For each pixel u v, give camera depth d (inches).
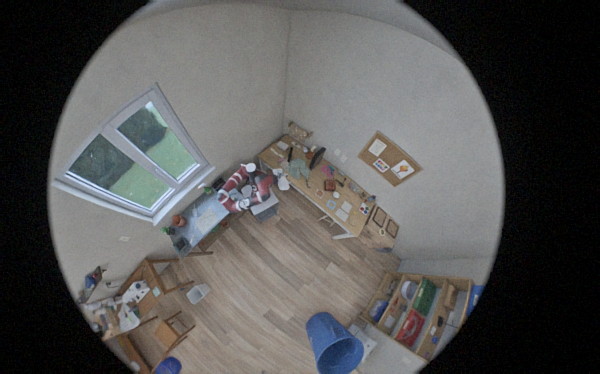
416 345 18.82
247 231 81.48
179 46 15.10
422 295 32.28
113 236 26.53
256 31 22.99
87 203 15.60
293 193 93.42
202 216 53.46
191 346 43.68
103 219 21.50
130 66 10.79
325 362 31.50
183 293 60.68
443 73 10.47
